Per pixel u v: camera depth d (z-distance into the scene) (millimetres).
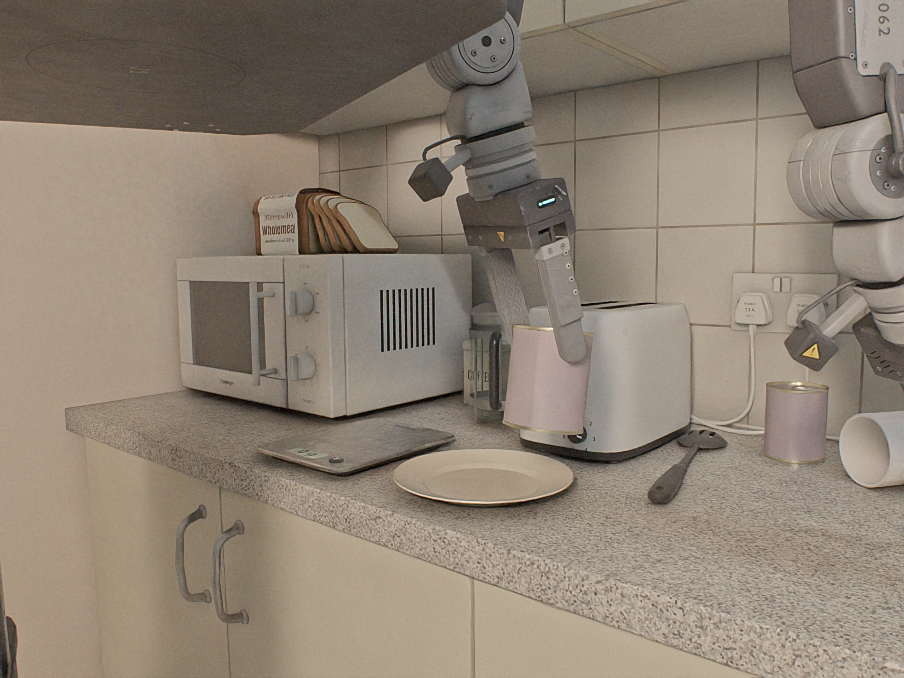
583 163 1220
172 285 1407
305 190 1332
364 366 1146
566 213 587
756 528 674
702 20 854
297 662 901
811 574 572
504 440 1018
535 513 724
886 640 469
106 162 1293
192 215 1431
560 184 580
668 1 792
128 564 1198
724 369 1093
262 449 911
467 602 704
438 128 1421
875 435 832
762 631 494
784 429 890
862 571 575
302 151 1628
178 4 325
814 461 884
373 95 1246
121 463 1180
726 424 1073
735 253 1067
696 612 525
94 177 1278
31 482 1226
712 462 896
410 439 955
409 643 764
